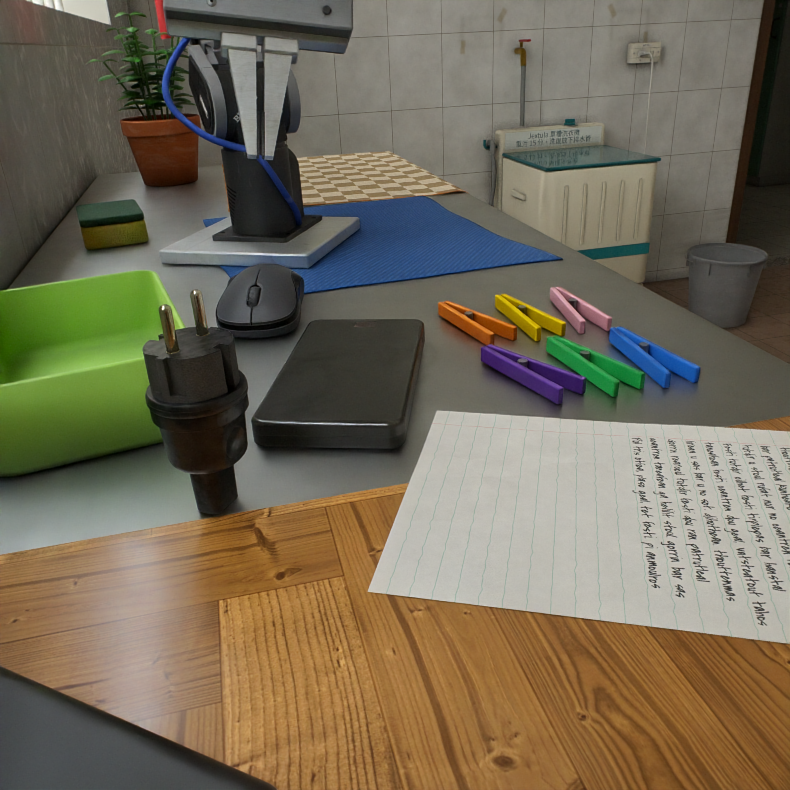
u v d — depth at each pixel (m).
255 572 0.280
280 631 0.251
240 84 0.521
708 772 0.197
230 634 0.251
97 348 0.496
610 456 0.344
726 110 3.010
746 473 0.326
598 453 0.347
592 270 0.618
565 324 0.483
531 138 2.755
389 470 0.344
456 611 0.256
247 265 0.670
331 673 0.234
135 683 0.233
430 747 0.208
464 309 0.513
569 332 0.493
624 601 0.256
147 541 0.301
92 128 1.270
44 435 0.347
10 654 0.247
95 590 0.275
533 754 0.204
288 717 0.219
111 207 0.798
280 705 0.223
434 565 0.278
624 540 0.287
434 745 0.208
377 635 0.248
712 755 0.201
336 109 2.635
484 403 0.403
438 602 0.261
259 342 0.501
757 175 5.017
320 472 0.345
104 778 0.189
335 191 0.995
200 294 0.291
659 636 0.242
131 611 0.264
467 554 0.284
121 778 0.188
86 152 1.174
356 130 2.683
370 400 0.376
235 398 0.291
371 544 0.293
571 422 0.378
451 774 0.200
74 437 0.353
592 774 0.198
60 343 0.493
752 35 2.902
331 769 0.203
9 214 0.700
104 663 0.242
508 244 0.702
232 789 0.184
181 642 0.249
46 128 0.913
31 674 0.239
